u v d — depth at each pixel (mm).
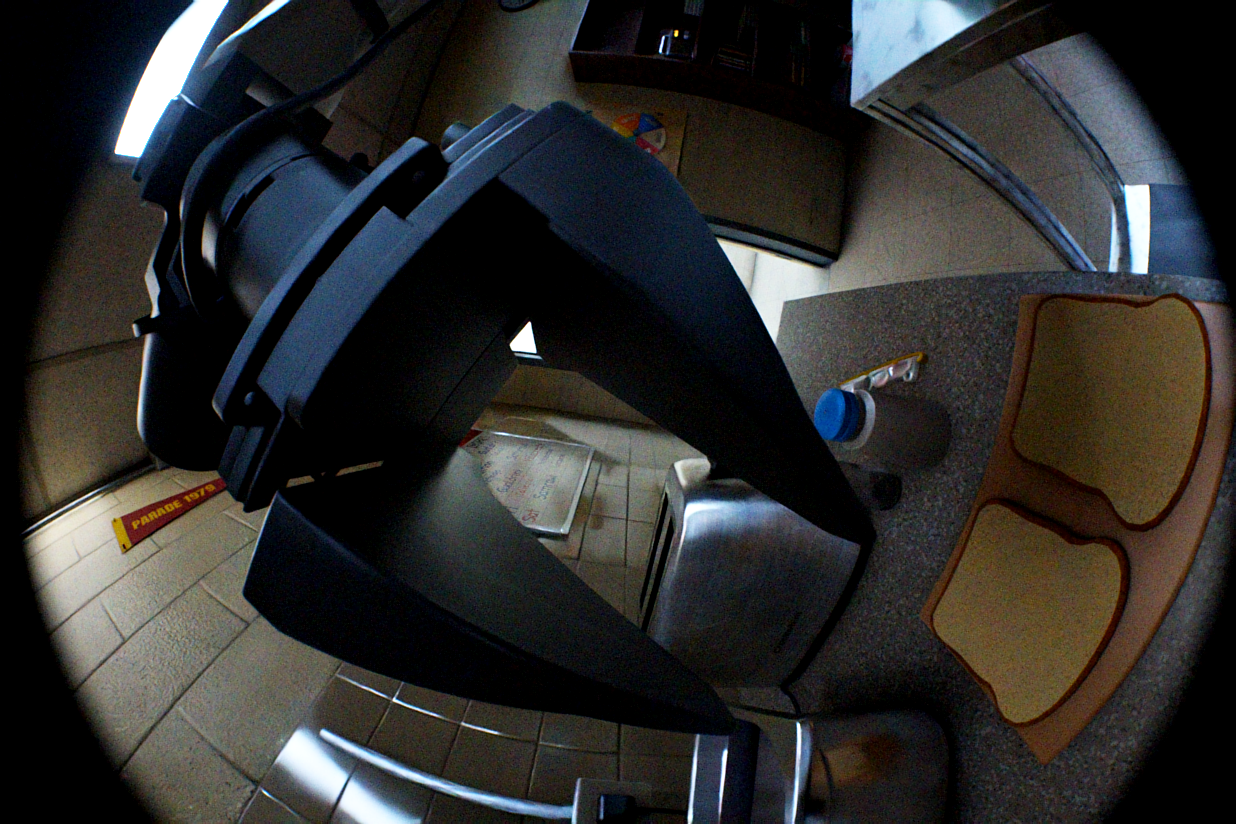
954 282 193
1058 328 91
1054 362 96
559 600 57
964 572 145
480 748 316
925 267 1043
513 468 1157
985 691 104
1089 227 288
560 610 54
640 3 1155
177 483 498
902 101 197
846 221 1631
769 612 285
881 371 286
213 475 615
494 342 84
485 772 286
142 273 315
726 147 1575
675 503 322
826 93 1366
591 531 892
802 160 1573
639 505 1077
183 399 52
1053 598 80
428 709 347
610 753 350
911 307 249
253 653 282
